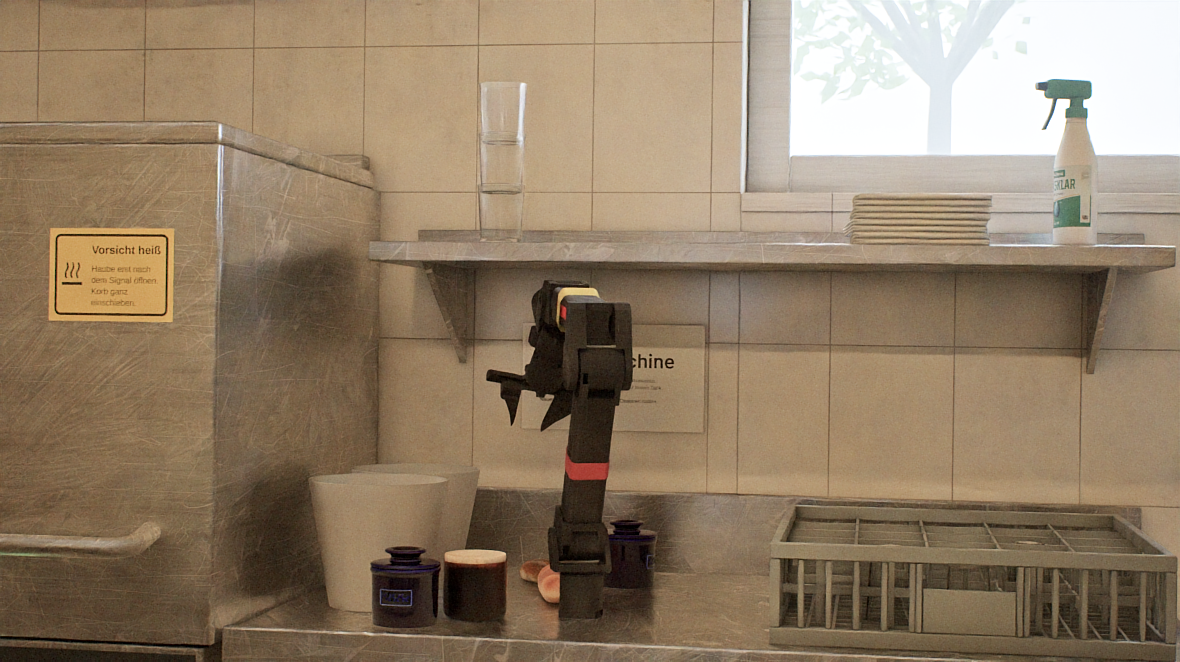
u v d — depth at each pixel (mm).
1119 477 2728
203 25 2979
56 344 2219
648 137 2852
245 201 2281
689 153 2841
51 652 2225
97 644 2216
